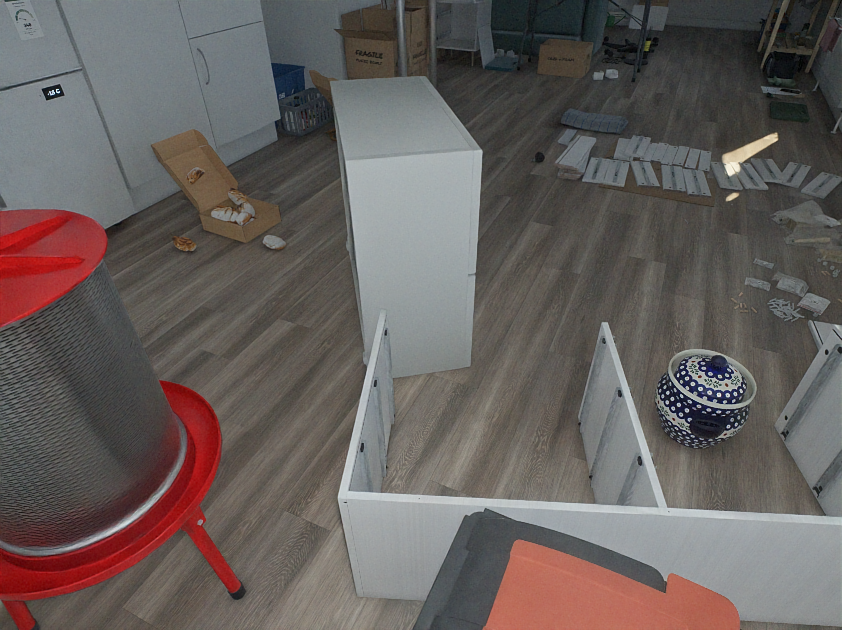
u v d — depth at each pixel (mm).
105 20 2280
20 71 1984
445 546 1047
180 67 2675
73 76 2161
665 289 2170
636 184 2975
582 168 3057
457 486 1436
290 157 3320
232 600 1201
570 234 2535
